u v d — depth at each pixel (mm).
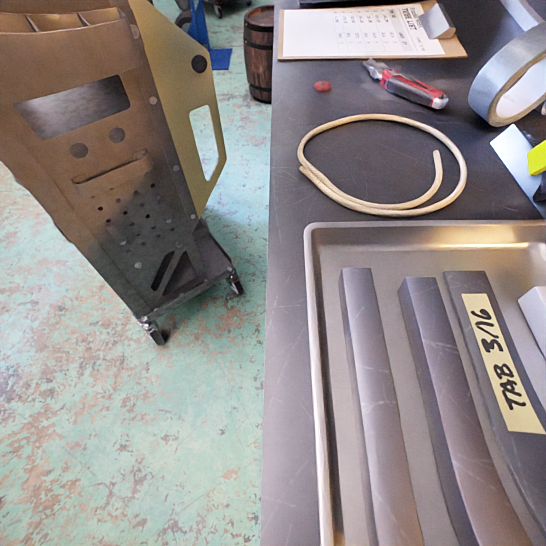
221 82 2302
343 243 319
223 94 2210
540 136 418
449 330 244
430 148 411
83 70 524
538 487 208
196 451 1023
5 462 1026
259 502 944
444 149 409
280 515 208
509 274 300
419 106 465
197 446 1031
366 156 405
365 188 374
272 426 238
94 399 1118
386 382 224
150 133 722
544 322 254
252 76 2007
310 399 247
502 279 297
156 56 620
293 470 222
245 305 1306
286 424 238
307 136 420
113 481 981
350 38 589
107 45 521
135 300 1070
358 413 222
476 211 349
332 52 559
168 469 996
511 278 297
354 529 200
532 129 427
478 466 195
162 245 976
